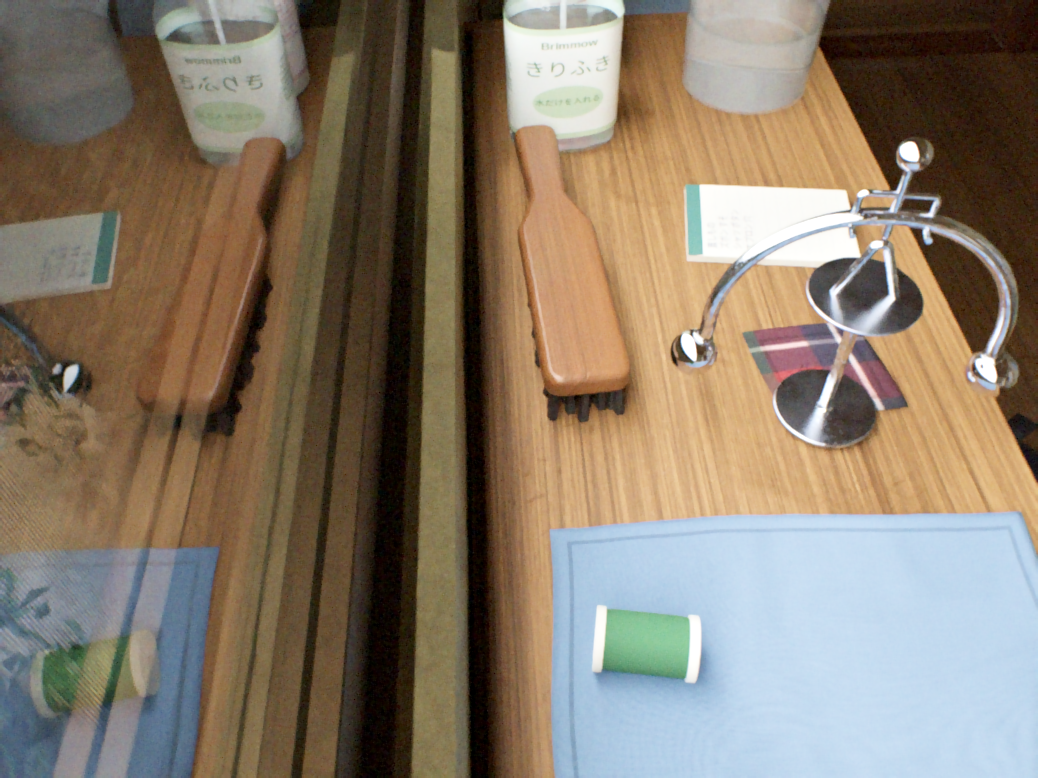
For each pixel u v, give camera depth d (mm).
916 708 404
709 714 405
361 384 368
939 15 2592
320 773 270
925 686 411
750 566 451
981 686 410
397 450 403
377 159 466
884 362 539
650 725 401
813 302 444
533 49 614
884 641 425
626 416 517
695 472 491
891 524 465
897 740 396
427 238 497
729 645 427
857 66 2427
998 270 422
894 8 2623
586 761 393
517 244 615
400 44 569
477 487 509
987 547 456
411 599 357
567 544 461
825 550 456
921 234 1984
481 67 760
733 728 400
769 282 586
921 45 2489
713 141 686
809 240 602
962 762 389
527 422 516
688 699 409
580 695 410
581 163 672
